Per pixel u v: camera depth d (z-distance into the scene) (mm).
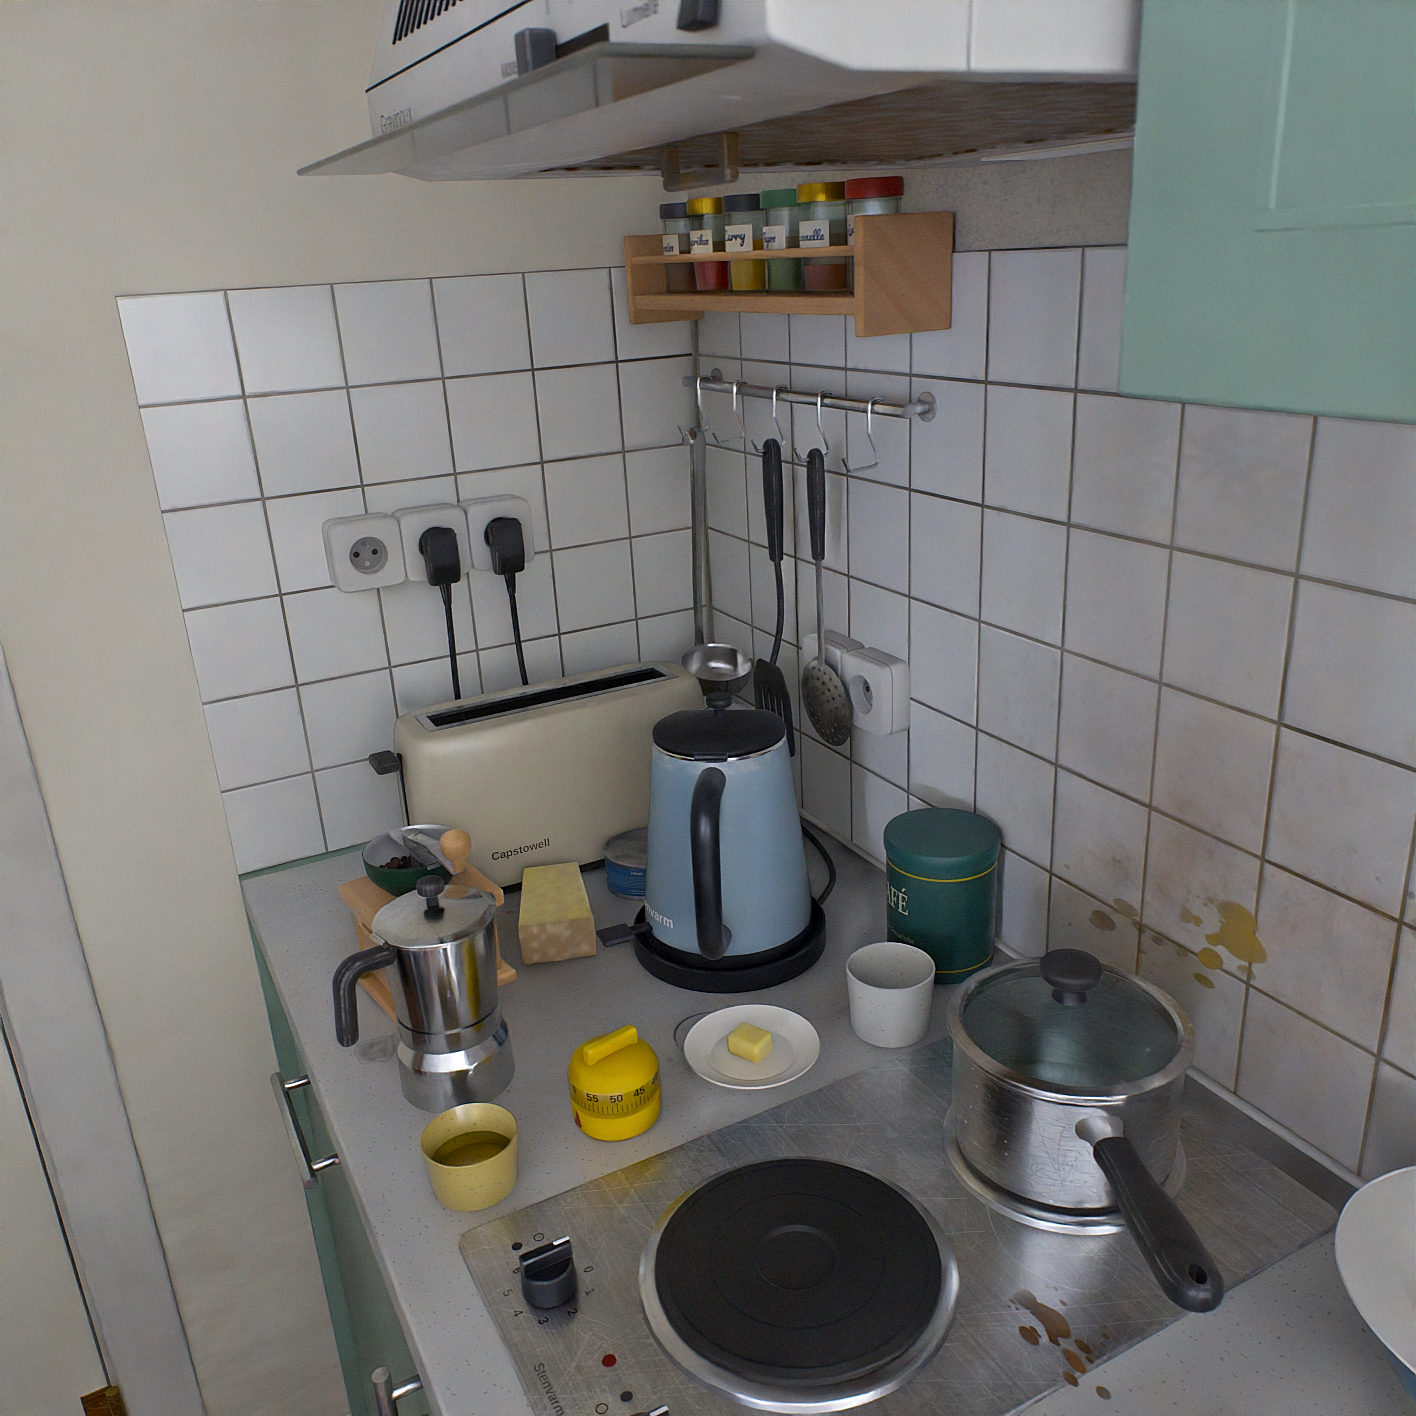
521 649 1359
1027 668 1016
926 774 1177
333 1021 1069
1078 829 1002
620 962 1133
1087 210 869
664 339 1392
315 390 1232
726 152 573
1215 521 818
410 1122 937
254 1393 1549
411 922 907
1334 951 807
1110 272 853
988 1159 819
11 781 1198
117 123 1097
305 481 1252
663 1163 875
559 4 479
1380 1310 615
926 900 1045
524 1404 702
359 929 1114
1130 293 438
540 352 1329
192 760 1287
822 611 1199
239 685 1280
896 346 1080
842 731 1297
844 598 1240
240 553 1243
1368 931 781
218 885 1339
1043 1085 769
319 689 1321
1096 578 925
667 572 1480
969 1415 676
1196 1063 940
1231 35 383
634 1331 740
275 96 1149
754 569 1393
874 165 890
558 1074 983
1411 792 735
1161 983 955
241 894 1354
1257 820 840
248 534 1241
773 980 1078
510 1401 704
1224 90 389
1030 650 1008
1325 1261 768
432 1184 848
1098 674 945
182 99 1115
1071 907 1030
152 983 1336
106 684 1226
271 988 1381
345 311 1224
